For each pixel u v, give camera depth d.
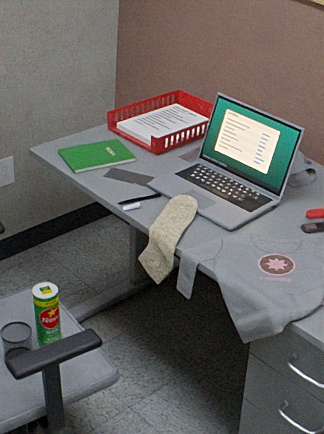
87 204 3.170
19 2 2.412
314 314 1.773
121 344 2.627
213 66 2.584
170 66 2.724
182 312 2.835
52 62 2.660
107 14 2.760
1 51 2.451
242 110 2.185
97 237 3.152
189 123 2.490
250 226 2.051
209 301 2.919
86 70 2.814
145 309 2.812
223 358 2.660
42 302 1.790
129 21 2.778
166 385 2.498
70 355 1.611
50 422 1.700
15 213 2.857
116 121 2.430
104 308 2.751
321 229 2.084
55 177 2.947
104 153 2.244
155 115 2.504
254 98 2.518
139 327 2.720
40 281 2.838
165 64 2.737
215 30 2.513
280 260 1.934
